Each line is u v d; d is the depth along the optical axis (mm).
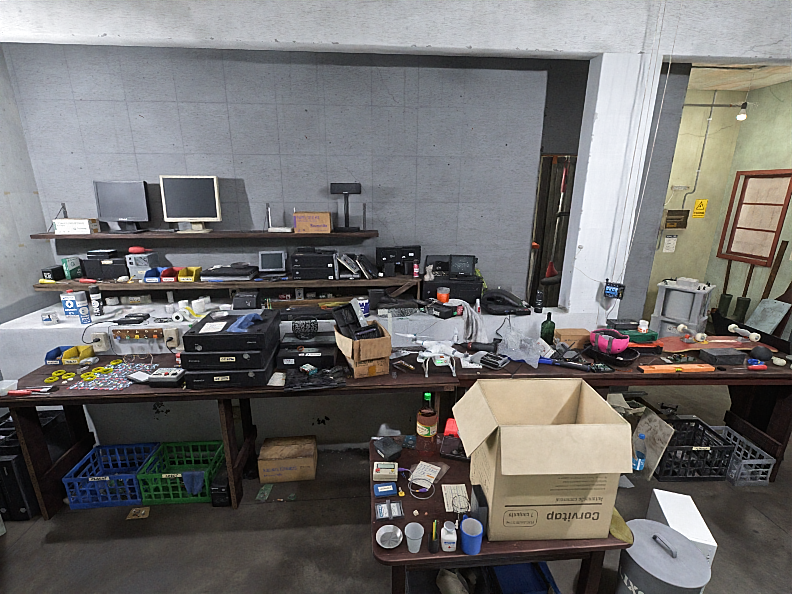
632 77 2250
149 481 2238
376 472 1730
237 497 2254
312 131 2709
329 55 2586
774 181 4531
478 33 2122
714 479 2480
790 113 3812
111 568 1900
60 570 1890
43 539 2056
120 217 2630
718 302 4624
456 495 1653
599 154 2359
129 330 2360
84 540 2051
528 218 3006
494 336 2649
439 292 2657
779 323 3887
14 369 2386
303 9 2026
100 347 2350
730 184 4446
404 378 2112
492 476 1381
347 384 2045
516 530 1427
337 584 1828
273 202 2822
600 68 2231
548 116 2806
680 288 3975
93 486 2410
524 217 3001
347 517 2200
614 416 1396
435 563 1491
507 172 2895
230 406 2166
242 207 2815
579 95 2782
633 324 2475
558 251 4527
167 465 2545
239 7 2002
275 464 2421
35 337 2340
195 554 1975
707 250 4711
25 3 1926
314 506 2276
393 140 2768
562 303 2708
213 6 1992
